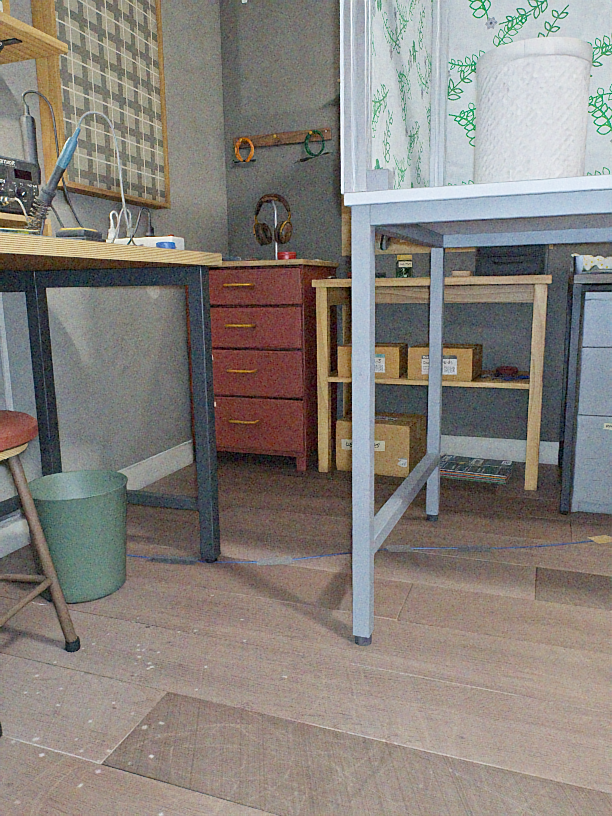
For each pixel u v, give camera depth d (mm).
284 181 2792
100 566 1499
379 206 1133
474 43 1753
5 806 908
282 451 2562
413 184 1640
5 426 1082
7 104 1722
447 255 2613
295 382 2467
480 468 2438
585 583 1559
